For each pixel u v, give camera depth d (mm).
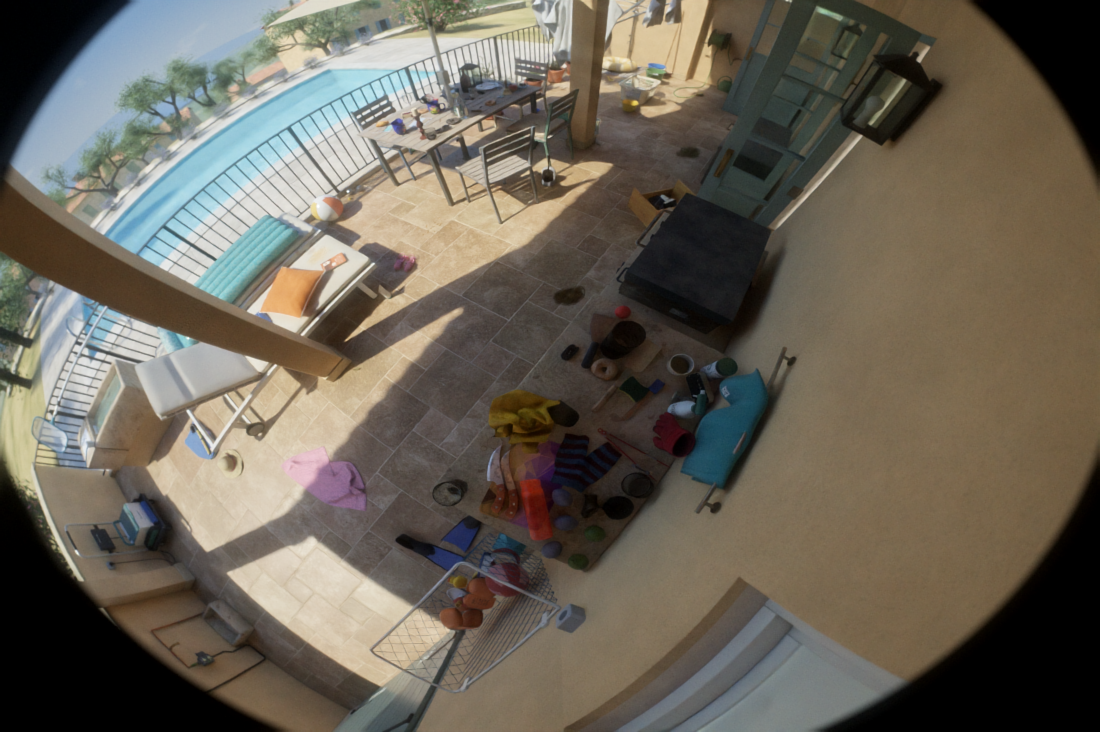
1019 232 186
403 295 2251
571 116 2399
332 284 1897
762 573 319
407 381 1977
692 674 260
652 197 2535
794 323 823
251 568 1306
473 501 916
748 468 582
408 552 1495
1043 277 143
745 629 294
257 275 1931
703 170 2866
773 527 385
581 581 776
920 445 248
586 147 2964
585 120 2613
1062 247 111
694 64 3767
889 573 160
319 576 1358
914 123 505
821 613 183
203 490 1536
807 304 806
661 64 3769
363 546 1492
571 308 2195
